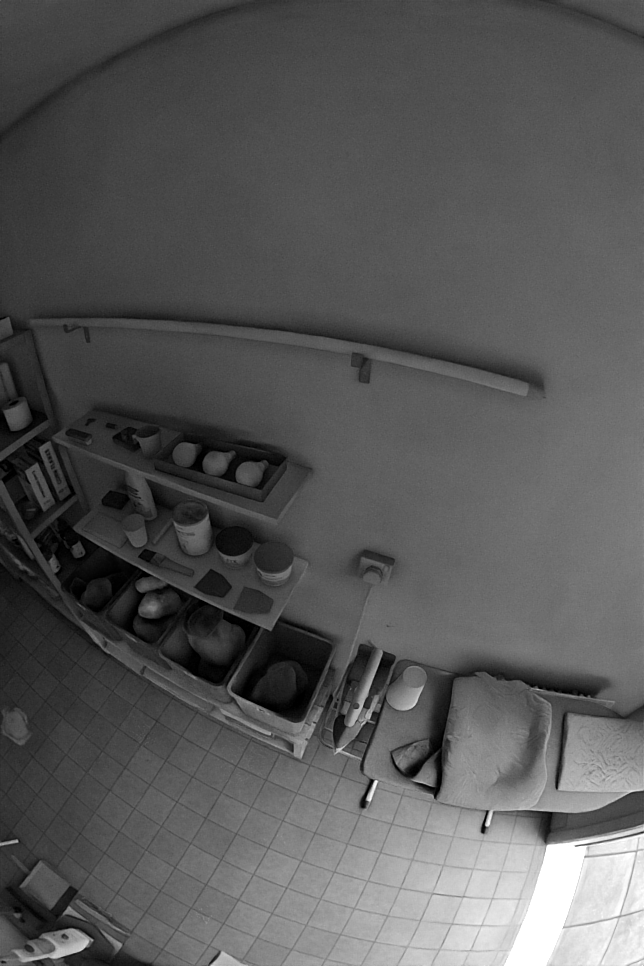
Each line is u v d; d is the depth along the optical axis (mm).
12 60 239
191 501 1097
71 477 1421
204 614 1253
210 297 739
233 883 889
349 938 673
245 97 451
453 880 863
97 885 737
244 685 1261
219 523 1180
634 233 353
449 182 449
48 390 1201
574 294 463
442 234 506
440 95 357
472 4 206
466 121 372
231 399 876
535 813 1052
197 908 760
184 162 568
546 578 792
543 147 346
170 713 1528
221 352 811
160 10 271
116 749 1328
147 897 757
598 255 407
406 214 508
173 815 1119
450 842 1024
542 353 544
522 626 912
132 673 1672
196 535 1052
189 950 562
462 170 428
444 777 651
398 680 823
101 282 822
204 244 670
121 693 1571
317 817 1172
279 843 1065
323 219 564
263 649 1376
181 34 364
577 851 805
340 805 1218
